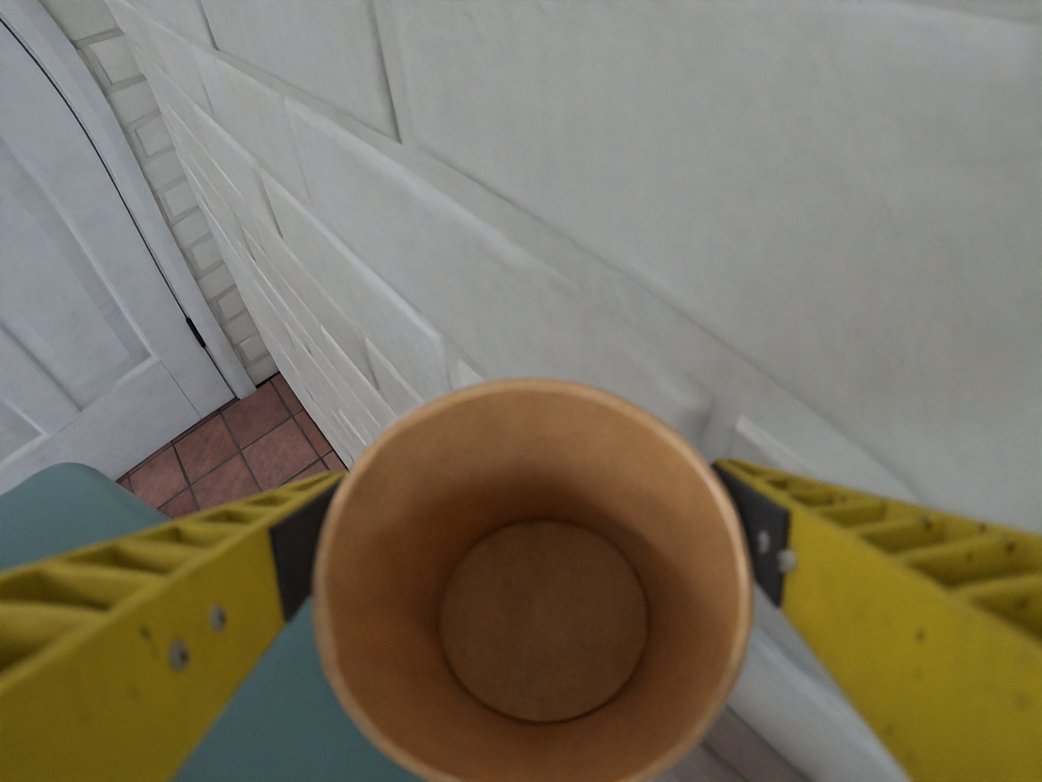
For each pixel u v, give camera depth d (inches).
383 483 3.50
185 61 14.43
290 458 49.52
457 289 6.84
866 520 2.43
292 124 8.56
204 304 44.80
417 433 3.46
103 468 46.14
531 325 5.84
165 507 46.47
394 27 4.79
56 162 29.75
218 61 11.05
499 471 4.37
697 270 3.60
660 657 4.10
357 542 3.39
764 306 3.31
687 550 3.70
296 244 13.47
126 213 35.43
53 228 32.11
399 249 7.67
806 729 5.77
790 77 2.27
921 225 2.16
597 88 3.31
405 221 6.96
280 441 50.71
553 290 5.17
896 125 1.99
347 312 12.67
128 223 36.01
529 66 3.64
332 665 2.73
